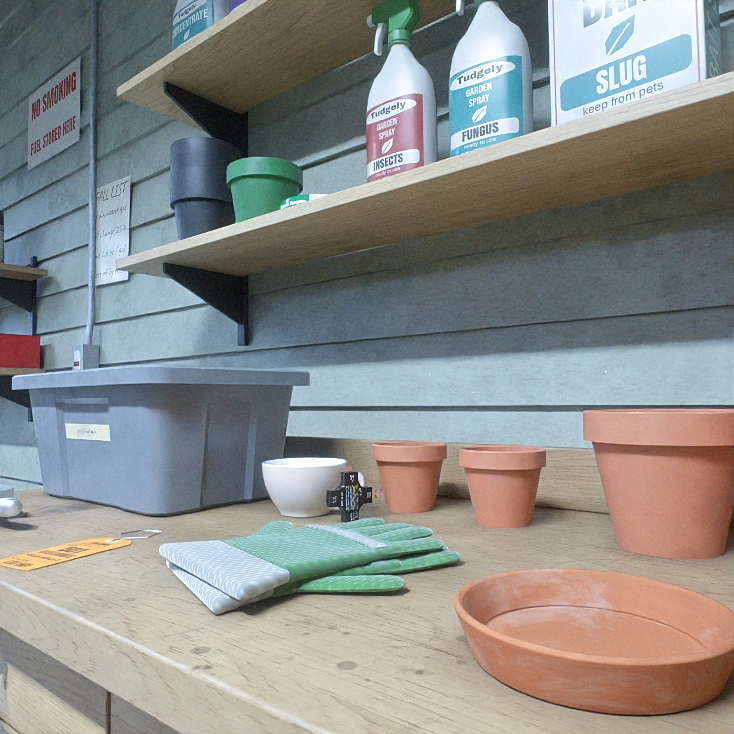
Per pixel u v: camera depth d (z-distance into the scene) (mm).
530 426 862
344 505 721
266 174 988
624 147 626
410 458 764
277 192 1002
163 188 1486
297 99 1183
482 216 857
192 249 1024
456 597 355
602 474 597
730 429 525
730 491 545
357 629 386
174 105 1226
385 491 797
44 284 1894
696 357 728
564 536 638
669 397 741
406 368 1001
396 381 1011
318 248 1027
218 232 966
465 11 947
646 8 627
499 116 733
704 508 537
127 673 370
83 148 1759
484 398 902
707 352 721
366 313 1057
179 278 1138
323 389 1115
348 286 1093
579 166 676
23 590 475
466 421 929
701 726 268
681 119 564
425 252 979
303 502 745
